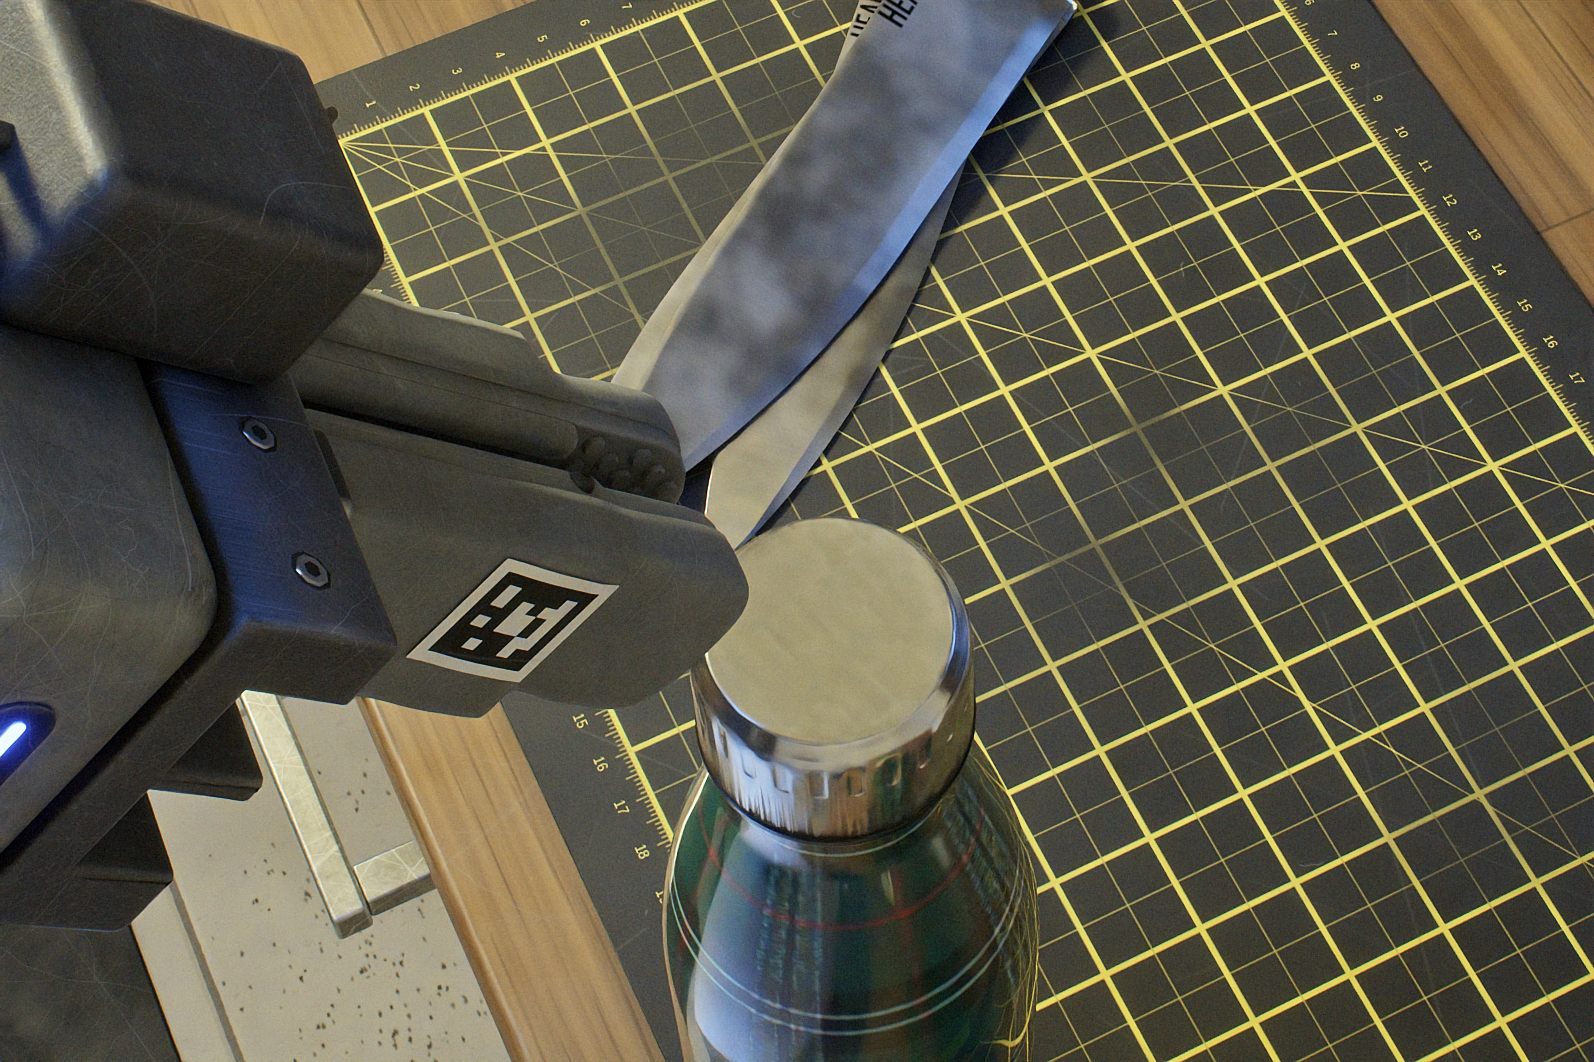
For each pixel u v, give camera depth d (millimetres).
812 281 877
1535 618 832
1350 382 871
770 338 867
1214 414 866
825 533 543
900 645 531
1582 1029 770
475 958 785
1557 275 891
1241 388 870
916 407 867
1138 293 887
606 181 908
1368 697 819
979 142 916
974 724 556
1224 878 791
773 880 566
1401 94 926
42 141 319
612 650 409
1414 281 890
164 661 314
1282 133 918
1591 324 882
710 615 413
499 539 377
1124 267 892
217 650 318
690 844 588
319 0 948
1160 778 806
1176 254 895
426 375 391
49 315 321
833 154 893
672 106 923
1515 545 844
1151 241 897
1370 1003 774
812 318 873
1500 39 941
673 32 938
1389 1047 768
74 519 307
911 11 917
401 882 881
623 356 875
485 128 918
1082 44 936
